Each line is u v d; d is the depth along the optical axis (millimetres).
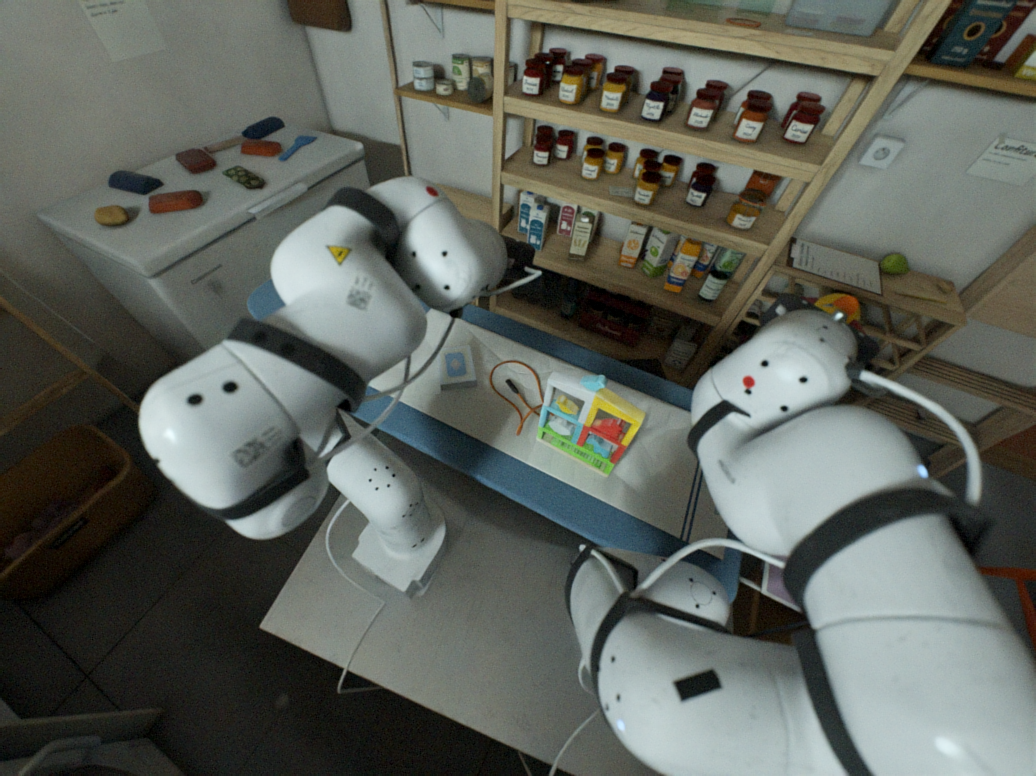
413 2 1571
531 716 551
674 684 219
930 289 1321
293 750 1105
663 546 597
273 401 236
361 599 635
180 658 1228
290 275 271
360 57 1842
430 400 750
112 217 1186
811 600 212
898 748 160
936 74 922
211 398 219
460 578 659
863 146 1242
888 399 1650
